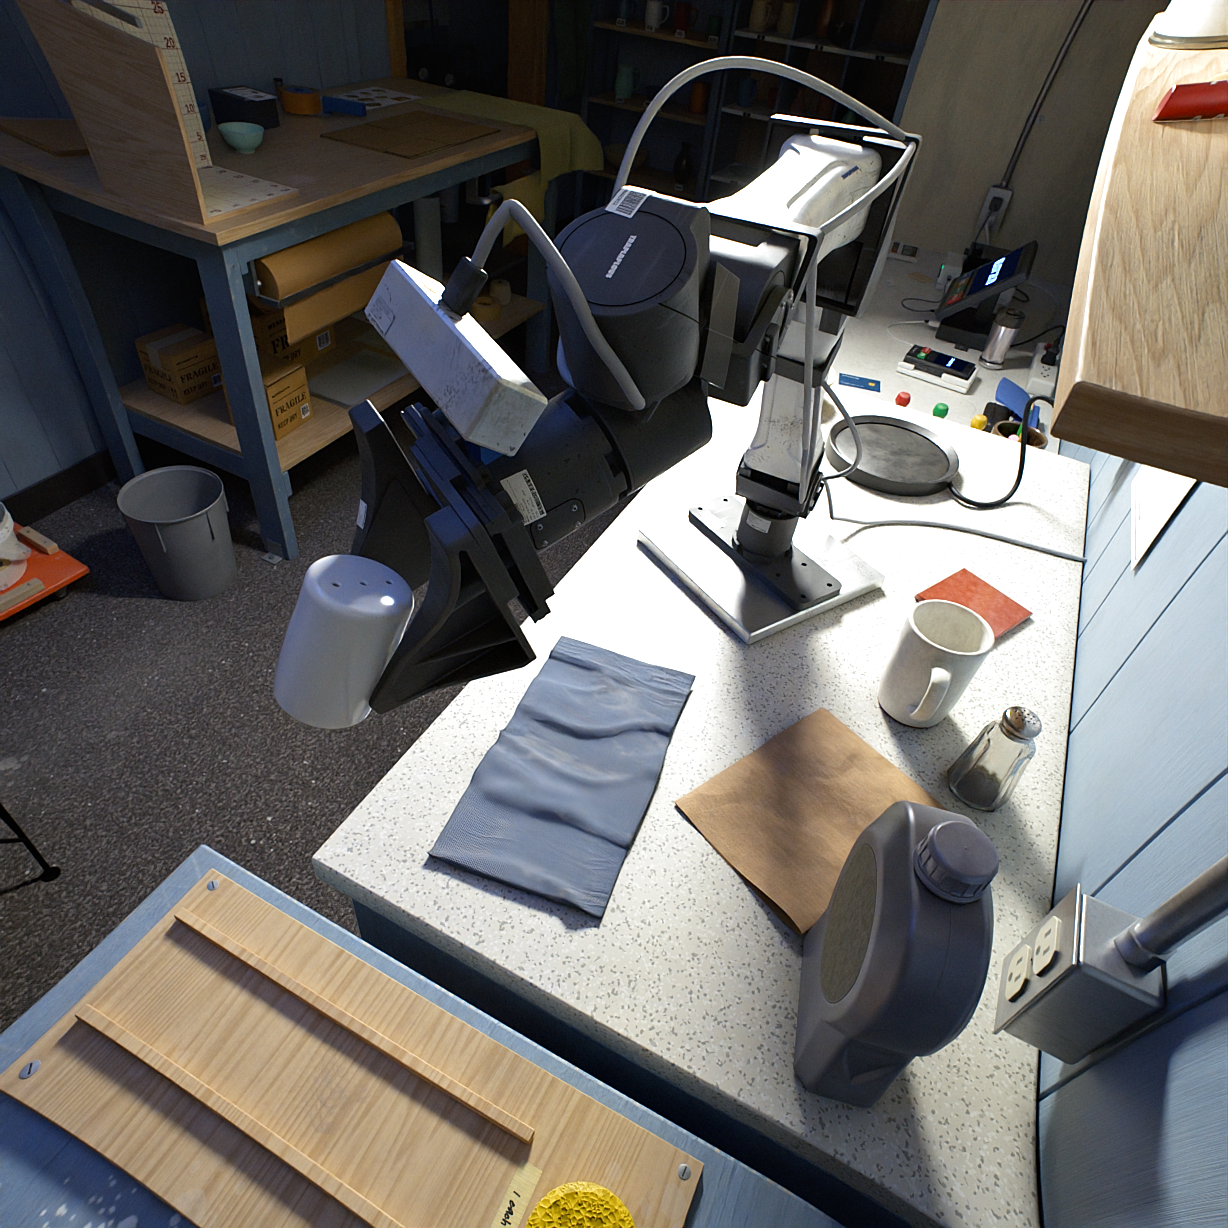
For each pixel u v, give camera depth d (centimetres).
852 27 331.8
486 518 31.3
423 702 189.8
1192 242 34.4
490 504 31.5
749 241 41.1
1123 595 80.5
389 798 66.2
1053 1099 52.7
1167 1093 42.8
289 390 212.3
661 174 417.8
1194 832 48.9
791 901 61.8
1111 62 197.9
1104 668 77.2
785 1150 53.2
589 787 67.9
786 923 61.3
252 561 220.4
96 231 210.8
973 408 162.3
